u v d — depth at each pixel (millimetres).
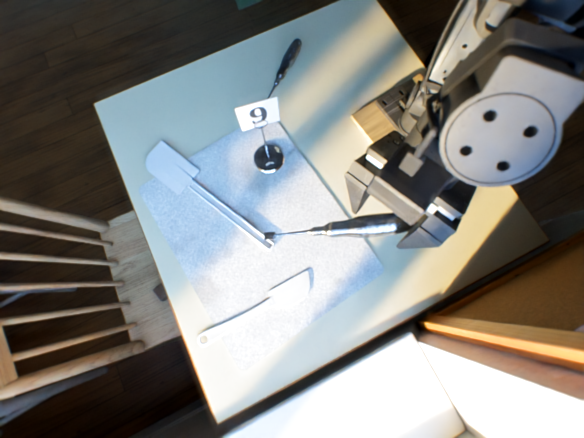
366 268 651
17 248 1431
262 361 611
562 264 564
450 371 501
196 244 668
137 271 946
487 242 664
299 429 557
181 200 693
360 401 567
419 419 559
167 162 709
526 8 219
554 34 168
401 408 564
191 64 785
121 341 1325
